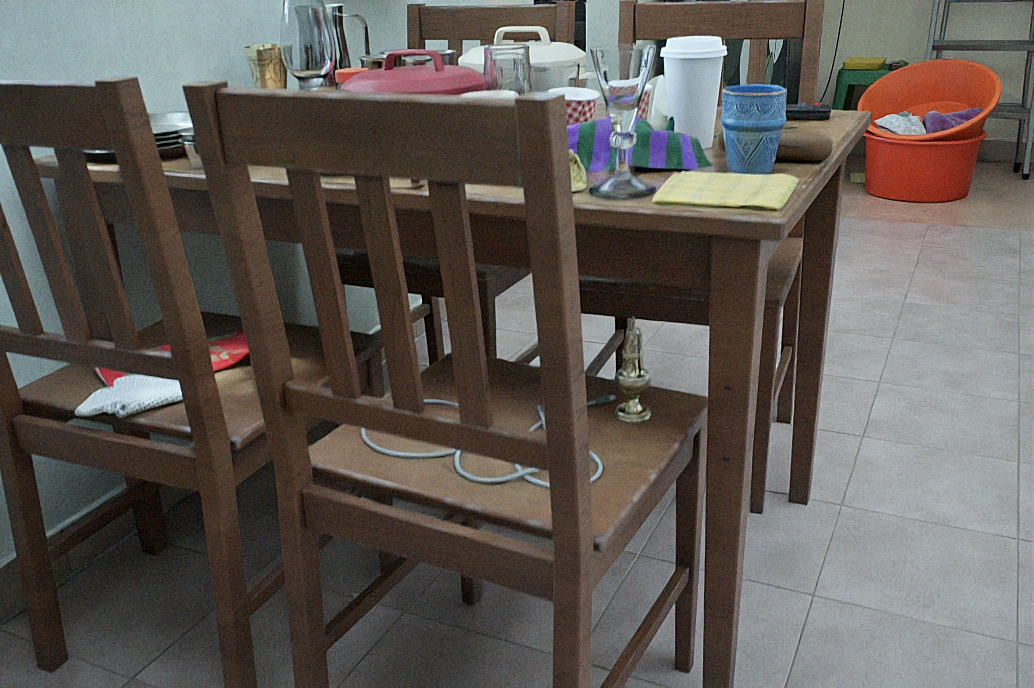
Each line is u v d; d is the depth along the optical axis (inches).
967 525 71.84
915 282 121.65
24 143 44.99
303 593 48.54
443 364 58.56
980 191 162.06
